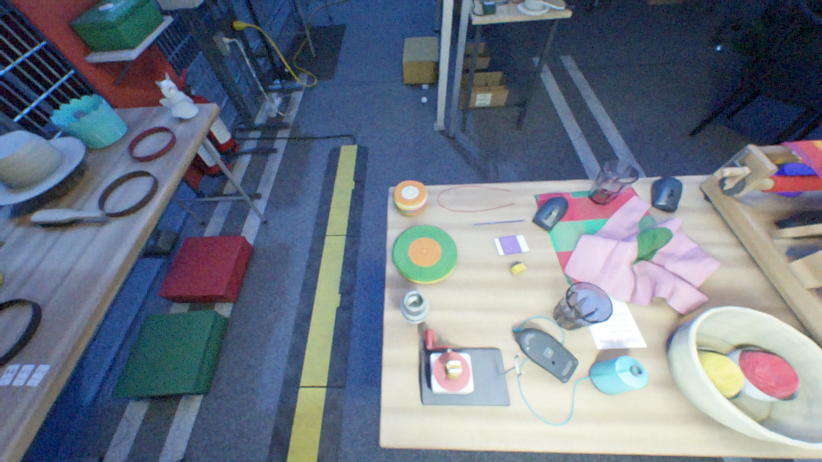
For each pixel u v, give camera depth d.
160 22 1.405
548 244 0.791
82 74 1.270
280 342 1.441
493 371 0.614
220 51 2.018
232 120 2.507
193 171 1.874
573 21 3.033
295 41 3.249
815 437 0.474
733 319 0.592
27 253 0.906
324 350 1.380
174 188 1.061
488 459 1.136
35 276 0.856
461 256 0.790
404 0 3.655
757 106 2.123
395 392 0.623
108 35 1.227
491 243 0.805
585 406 0.585
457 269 0.770
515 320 0.687
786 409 0.541
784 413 0.539
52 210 0.948
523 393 0.605
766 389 0.531
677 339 0.586
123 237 0.913
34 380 0.692
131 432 1.274
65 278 0.845
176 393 1.243
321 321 1.457
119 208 0.984
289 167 2.130
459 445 0.566
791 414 0.531
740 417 0.477
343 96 2.584
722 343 0.625
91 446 1.257
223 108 2.366
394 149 2.154
